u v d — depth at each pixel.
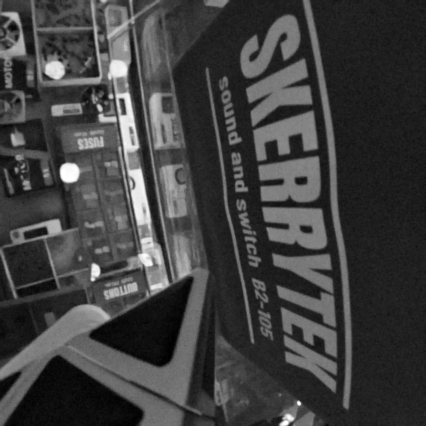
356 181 0.085
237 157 0.144
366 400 0.102
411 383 0.081
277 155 0.118
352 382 0.108
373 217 0.082
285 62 0.101
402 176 0.070
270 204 0.128
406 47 0.060
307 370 0.134
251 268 0.158
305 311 0.127
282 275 0.135
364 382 0.102
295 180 0.112
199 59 0.154
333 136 0.092
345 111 0.084
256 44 0.111
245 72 0.121
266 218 0.133
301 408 0.280
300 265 0.123
